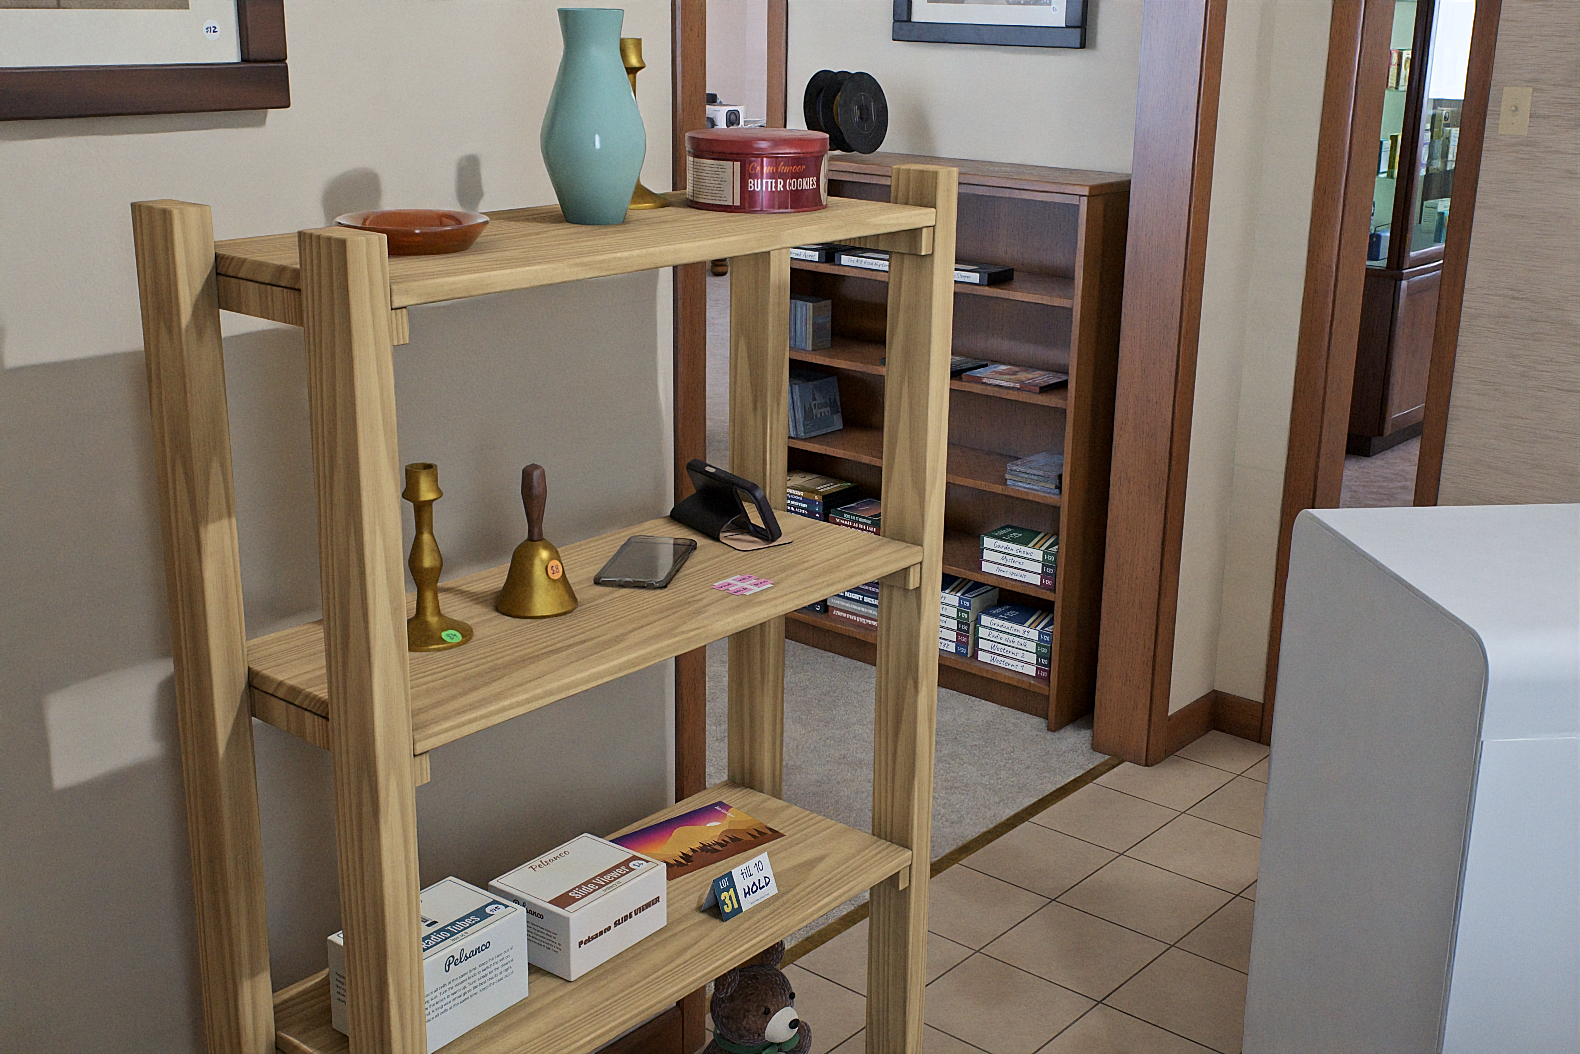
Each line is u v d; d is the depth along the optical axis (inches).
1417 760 79.67
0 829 69.38
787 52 165.78
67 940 72.57
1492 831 75.28
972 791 139.22
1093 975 113.96
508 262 60.41
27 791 69.91
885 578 81.84
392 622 58.31
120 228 68.18
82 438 68.69
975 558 156.35
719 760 144.03
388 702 58.85
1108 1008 110.36
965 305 158.04
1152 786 140.75
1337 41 132.41
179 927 76.53
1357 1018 86.50
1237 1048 106.53
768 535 81.32
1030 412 156.07
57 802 70.98
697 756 99.93
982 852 129.64
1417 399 243.50
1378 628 83.17
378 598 57.67
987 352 157.61
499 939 70.59
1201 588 145.64
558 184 69.24
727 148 73.24
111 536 70.43
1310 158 136.11
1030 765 144.08
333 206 75.16
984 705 155.87
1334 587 87.82
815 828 87.28
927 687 83.48
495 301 82.86
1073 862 128.42
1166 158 131.54
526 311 84.42
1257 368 142.51
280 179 72.99
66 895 72.12
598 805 95.19
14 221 65.06
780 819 88.15
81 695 70.83
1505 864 75.83
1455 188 179.03
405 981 61.94
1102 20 144.69
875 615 161.76
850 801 137.25
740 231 68.65
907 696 83.50
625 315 89.45
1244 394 143.71
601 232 67.74
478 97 79.80
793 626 169.61
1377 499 220.16
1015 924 119.89
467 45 78.79
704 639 70.48
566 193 69.21
